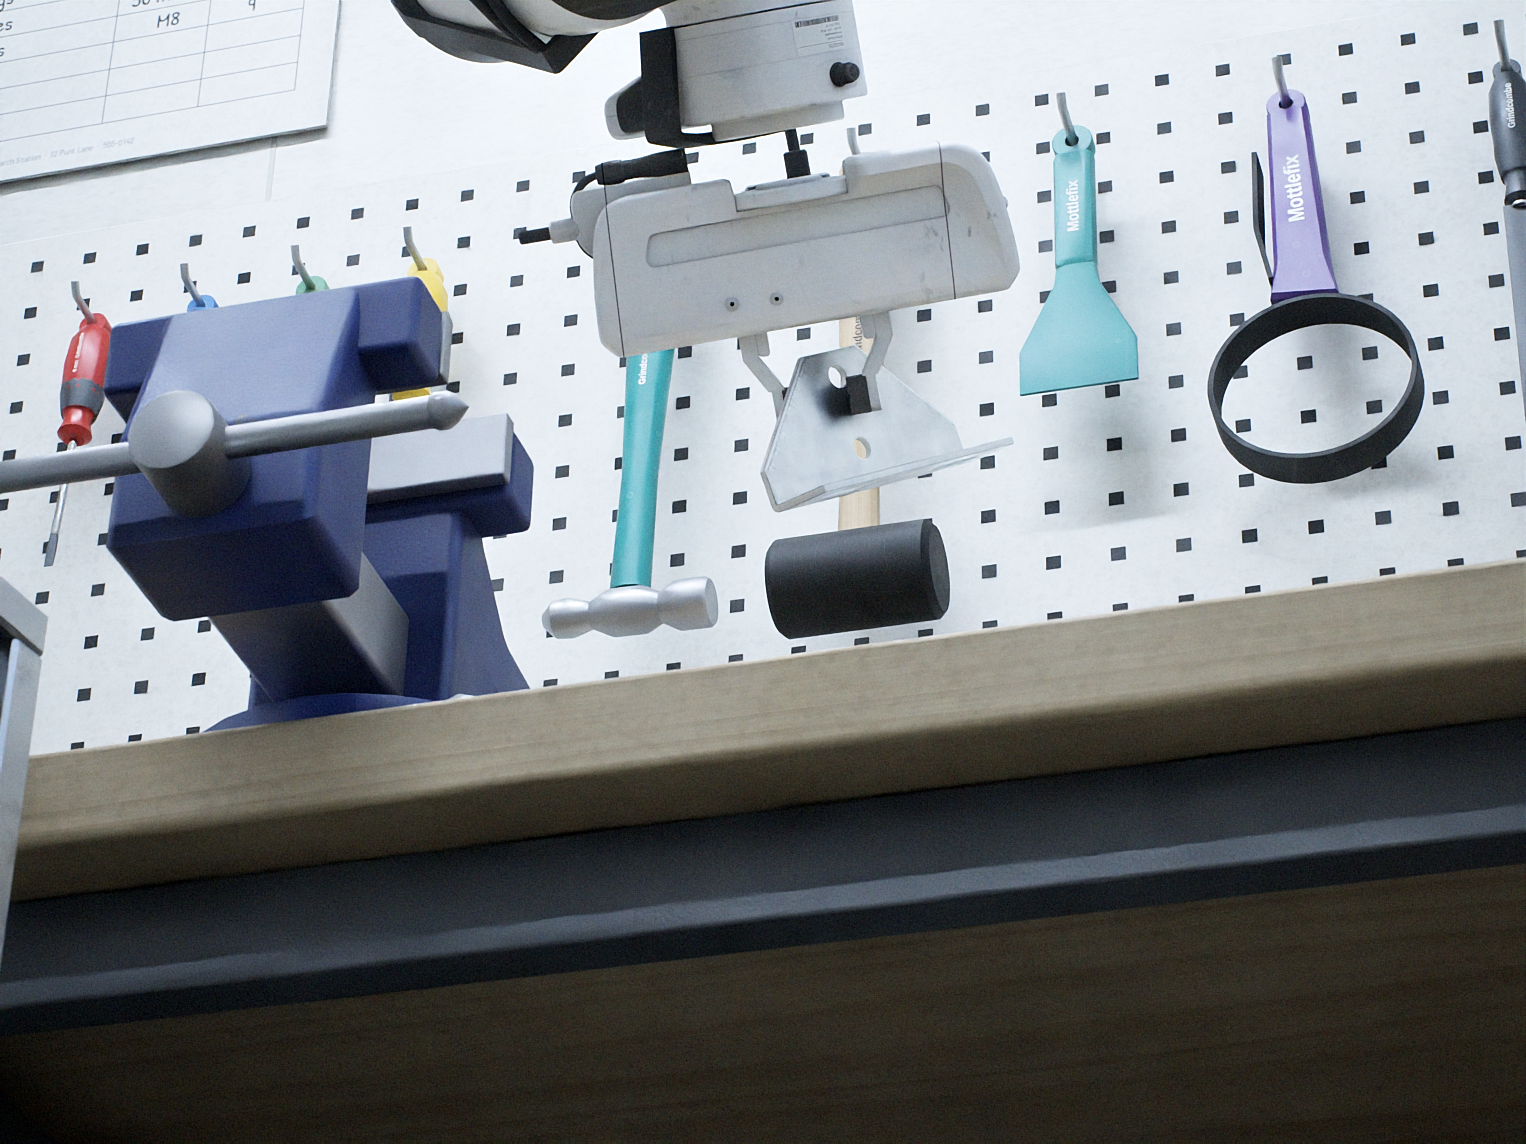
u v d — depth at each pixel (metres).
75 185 2.634
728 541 2.295
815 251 1.805
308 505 1.344
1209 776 1.325
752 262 1.806
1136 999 1.494
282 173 2.586
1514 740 1.299
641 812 1.373
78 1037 1.539
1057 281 2.269
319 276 2.436
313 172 2.579
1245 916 1.433
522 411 2.390
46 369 2.520
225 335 1.419
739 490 2.312
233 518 1.348
